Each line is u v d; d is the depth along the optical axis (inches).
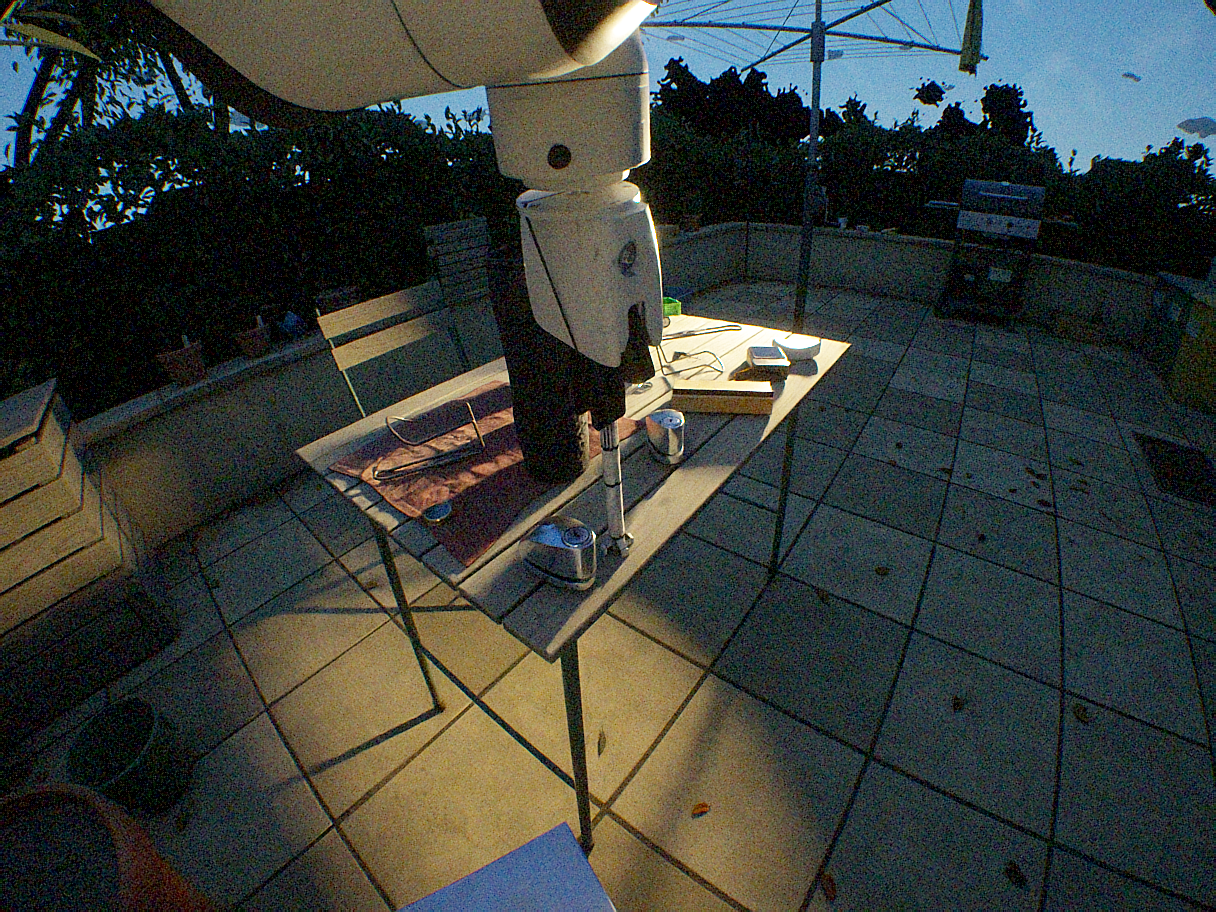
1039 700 36.08
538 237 11.01
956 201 144.25
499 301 18.19
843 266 167.30
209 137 64.54
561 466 22.09
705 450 24.50
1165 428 73.62
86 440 51.93
